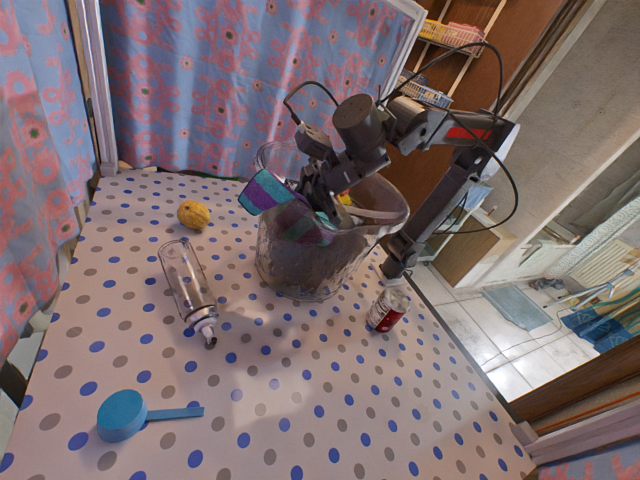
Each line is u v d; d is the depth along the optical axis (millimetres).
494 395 575
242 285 555
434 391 525
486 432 497
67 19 492
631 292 1037
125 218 581
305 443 381
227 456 340
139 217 598
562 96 1847
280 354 470
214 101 714
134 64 592
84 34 509
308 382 449
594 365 995
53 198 433
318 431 398
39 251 363
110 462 300
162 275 506
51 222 440
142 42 580
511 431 518
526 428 503
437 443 448
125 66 590
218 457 336
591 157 1717
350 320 588
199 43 626
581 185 1758
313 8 665
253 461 345
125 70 594
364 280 713
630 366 906
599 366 977
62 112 463
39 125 378
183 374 392
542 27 1076
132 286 468
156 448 322
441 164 1469
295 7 636
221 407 378
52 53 417
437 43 1335
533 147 1994
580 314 1157
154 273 503
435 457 430
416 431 451
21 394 775
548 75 1910
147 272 499
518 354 1910
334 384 463
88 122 605
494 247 2015
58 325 383
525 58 1140
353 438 408
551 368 1923
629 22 1578
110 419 302
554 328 2371
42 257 371
